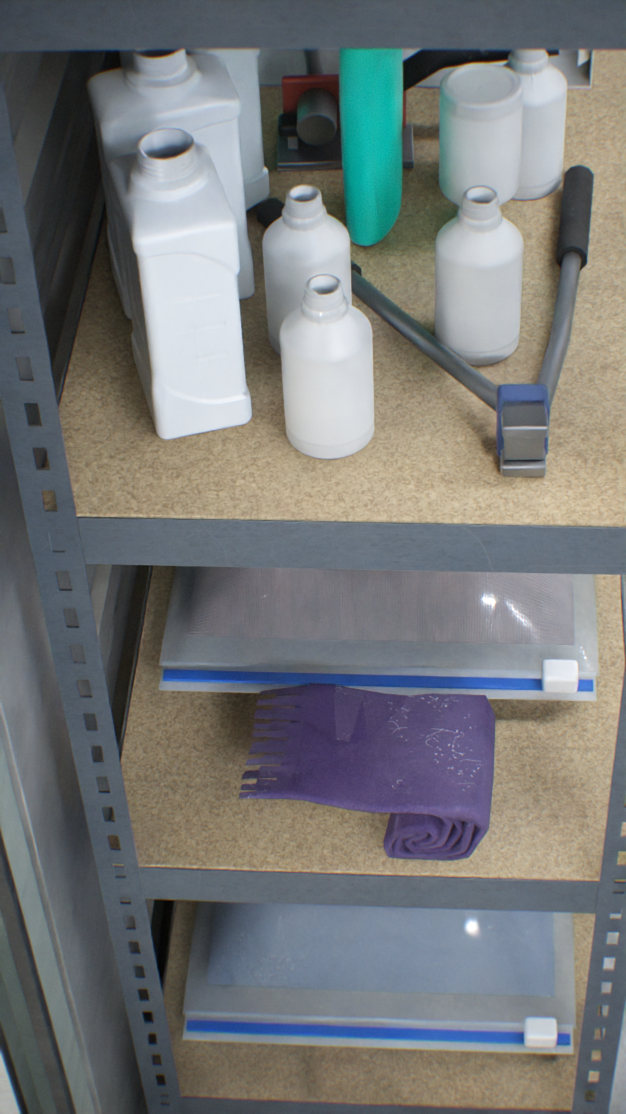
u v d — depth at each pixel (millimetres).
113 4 1027
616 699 1695
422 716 1604
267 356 1414
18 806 1442
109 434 1362
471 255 1332
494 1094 1853
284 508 1304
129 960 1691
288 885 1596
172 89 1324
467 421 1356
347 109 1398
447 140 1438
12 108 1348
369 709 1612
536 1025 1848
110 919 1647
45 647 1501
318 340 1269
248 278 1443
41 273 1456
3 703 1364
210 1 1022
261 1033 1878
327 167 1571
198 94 1332
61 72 1515
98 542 1322
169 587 1810
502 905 1596
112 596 1786
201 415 1342
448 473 1321
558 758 1653
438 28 1025
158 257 1243
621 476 1312
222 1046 1901
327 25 1028
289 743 1591
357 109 1396
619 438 1338
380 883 1585
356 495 1310
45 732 1506
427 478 1318
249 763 1584
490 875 1573
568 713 1687
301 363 1277
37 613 1470
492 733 1617
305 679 1688
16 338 1195
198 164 1253
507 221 1348
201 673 1697
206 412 1341
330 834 1608
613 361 1395
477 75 1434
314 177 1567
